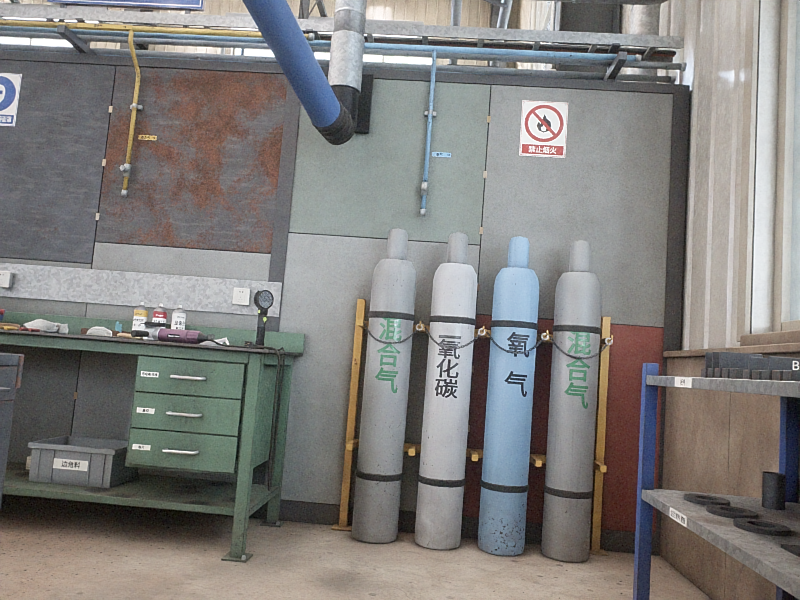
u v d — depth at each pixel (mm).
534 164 3382
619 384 3250
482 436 3261
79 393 3394
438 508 2973
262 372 2713
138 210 3473
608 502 3198
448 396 3019
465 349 3061
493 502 2977
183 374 2686
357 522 3018
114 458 2880
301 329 3364
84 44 3573
